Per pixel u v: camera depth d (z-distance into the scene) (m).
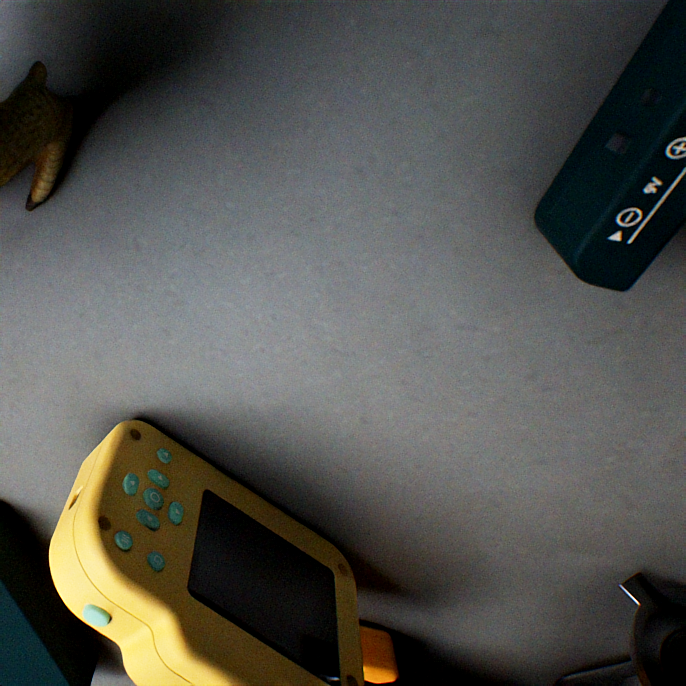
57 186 0.146
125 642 0.149
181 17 0.117
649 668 0.138
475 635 0.184
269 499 0.181
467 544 0.166
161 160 0.134
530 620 0.174
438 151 0.115
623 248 0.095
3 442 0.208
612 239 0.095
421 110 0.113
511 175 0.114
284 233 0.134
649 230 0.093
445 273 0.128
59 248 0.156
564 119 0.106
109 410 0.182
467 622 0.182
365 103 0.115
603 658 0.173
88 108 0.133
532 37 0.101
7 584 0.219
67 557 0.149
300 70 0.115
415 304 0.133
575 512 0.149
